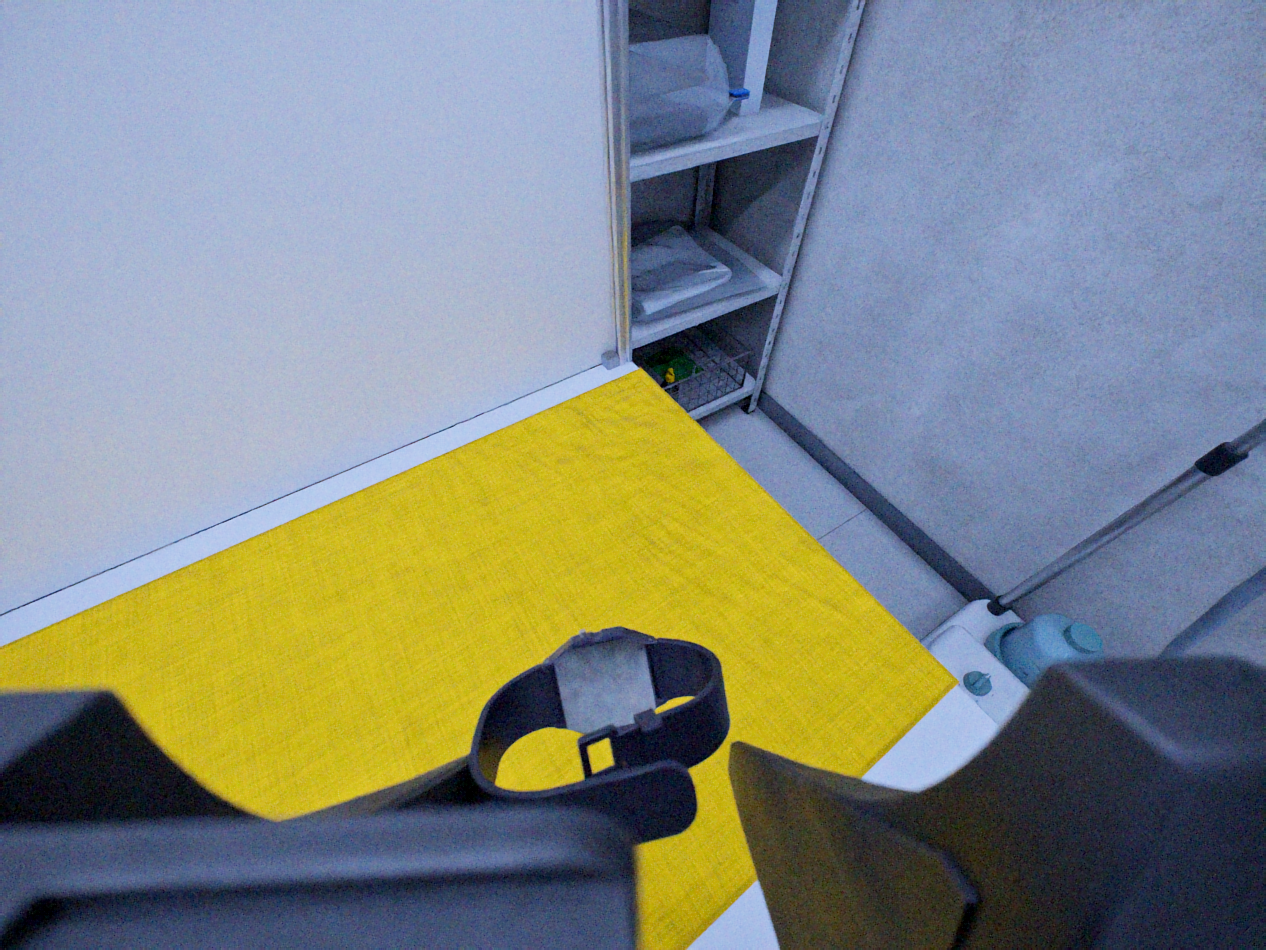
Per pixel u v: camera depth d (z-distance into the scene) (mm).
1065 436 982
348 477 549
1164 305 780
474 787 111
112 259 335
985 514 1210
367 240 414
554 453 571
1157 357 813
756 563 484
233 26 297
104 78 283
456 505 525
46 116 281
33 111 277
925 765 378
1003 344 1010
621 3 387
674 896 329
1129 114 727
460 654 427
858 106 1061
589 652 152
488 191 442
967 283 1021
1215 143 670
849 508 1550
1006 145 868
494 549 492
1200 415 798
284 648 430
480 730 128
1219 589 872
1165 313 783
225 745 383
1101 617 1072
